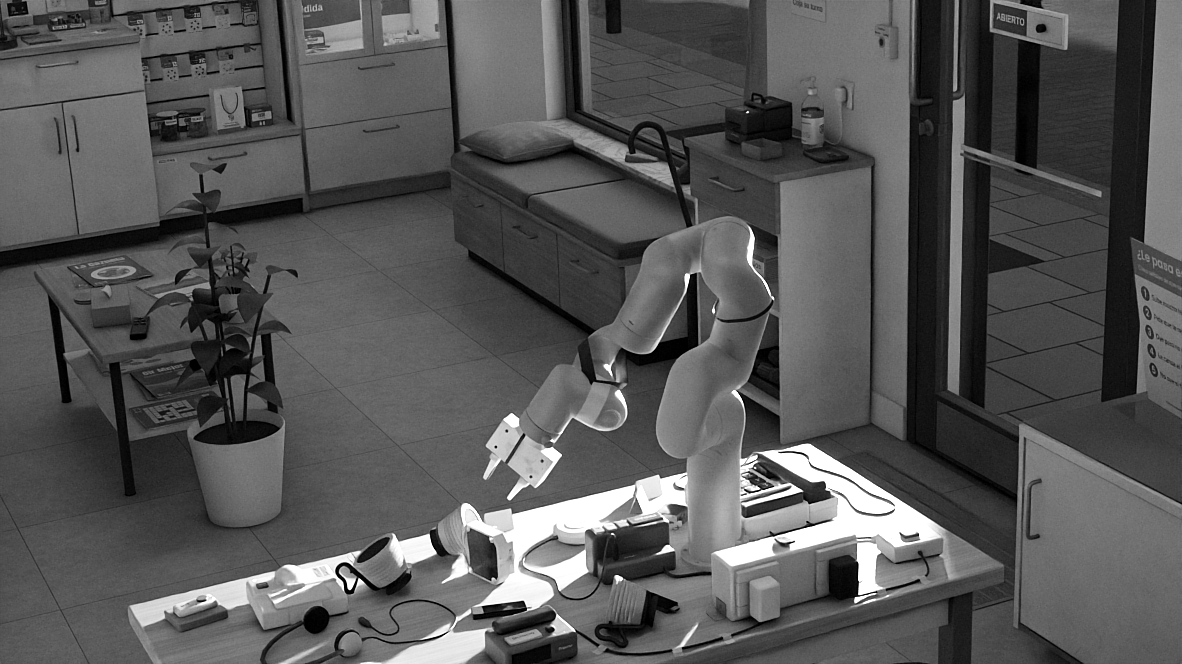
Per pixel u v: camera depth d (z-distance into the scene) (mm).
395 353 7215
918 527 3590
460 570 3582
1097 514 4561
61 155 8351
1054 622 4785
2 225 8322
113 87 8369
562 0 8202
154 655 3347
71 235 8462
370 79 8985
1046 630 4821
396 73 9032
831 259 6153
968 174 6166
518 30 8438
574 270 7197
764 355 6712
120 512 5989
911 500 5825
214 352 5611
